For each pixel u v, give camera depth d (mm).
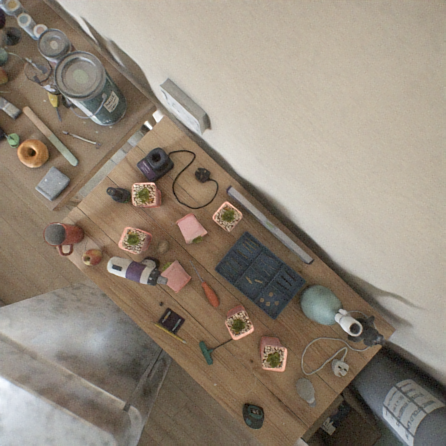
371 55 199
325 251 788
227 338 808
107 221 822
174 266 741
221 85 427
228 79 393
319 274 817
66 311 923
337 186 405
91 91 668
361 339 773
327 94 265
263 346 747
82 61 678
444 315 495
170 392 1531
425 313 565
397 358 1431
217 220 748
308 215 631
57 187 800
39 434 580
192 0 307
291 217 768
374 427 1272
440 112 194
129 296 812
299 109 321
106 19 593
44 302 905
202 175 804
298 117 336
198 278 815
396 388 1110
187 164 830
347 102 254
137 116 826
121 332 979
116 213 823
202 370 803
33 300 883
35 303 874
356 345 808
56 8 893
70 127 824
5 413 581
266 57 290
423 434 931
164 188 827
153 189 747
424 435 927
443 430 890
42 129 818
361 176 336
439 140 213
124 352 874
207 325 809
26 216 1571
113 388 701
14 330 712
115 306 1151
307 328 810
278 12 231
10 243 1564
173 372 1536
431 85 184
